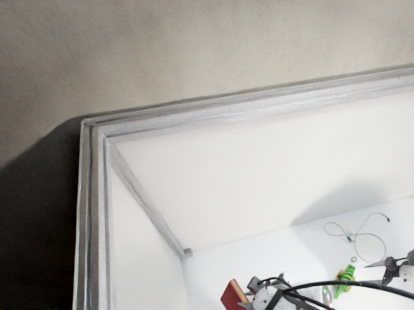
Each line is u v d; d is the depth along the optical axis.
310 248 1.049
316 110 0.607
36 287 0.967
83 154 0.423
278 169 0.752
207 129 0.563
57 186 0.615
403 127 0.755
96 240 0.340
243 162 0.684
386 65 0.615
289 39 0.495
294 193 0.888
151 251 0.656
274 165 0.731
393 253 1.043
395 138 0.789
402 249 1.053
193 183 0.697
